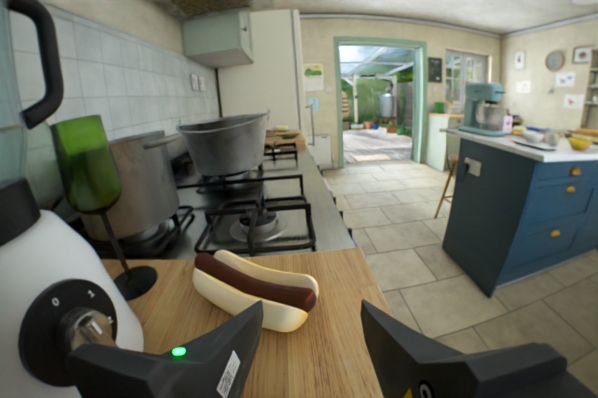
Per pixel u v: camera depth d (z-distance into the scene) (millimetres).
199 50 1076
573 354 660
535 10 1909
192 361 57
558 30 2061
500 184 1056
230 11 978
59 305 97
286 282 218
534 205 911
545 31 2259
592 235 1074
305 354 180
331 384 152
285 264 304
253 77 1643
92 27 436
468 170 1307
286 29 1524
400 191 2825
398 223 2114
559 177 863
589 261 1147
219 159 658
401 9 2707
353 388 146
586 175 866
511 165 966
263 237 424
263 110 1740
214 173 683
